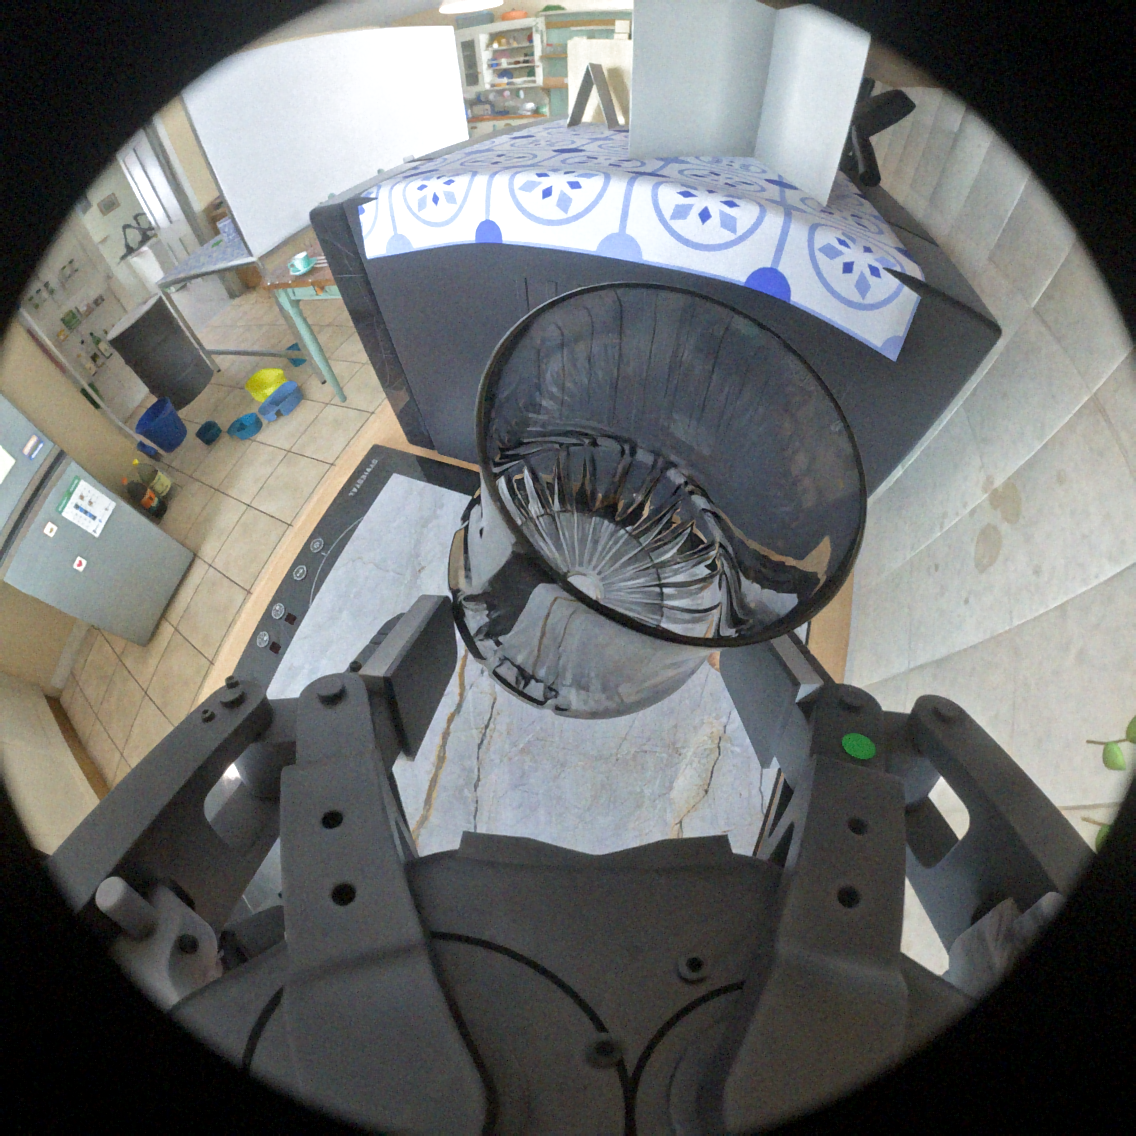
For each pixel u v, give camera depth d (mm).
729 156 217
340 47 805
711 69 145
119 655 1239
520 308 233
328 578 377
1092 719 79
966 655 183
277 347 2179
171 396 1888
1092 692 84
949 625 209
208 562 1445
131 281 3104
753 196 148
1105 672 79
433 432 396
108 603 1019
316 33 1526
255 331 2349
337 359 2021
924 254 146
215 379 2107
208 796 275
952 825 139
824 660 333
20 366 653
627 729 311
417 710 78
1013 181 121
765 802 277
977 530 199
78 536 849
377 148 1393
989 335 120
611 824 278
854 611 349
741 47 132
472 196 166
